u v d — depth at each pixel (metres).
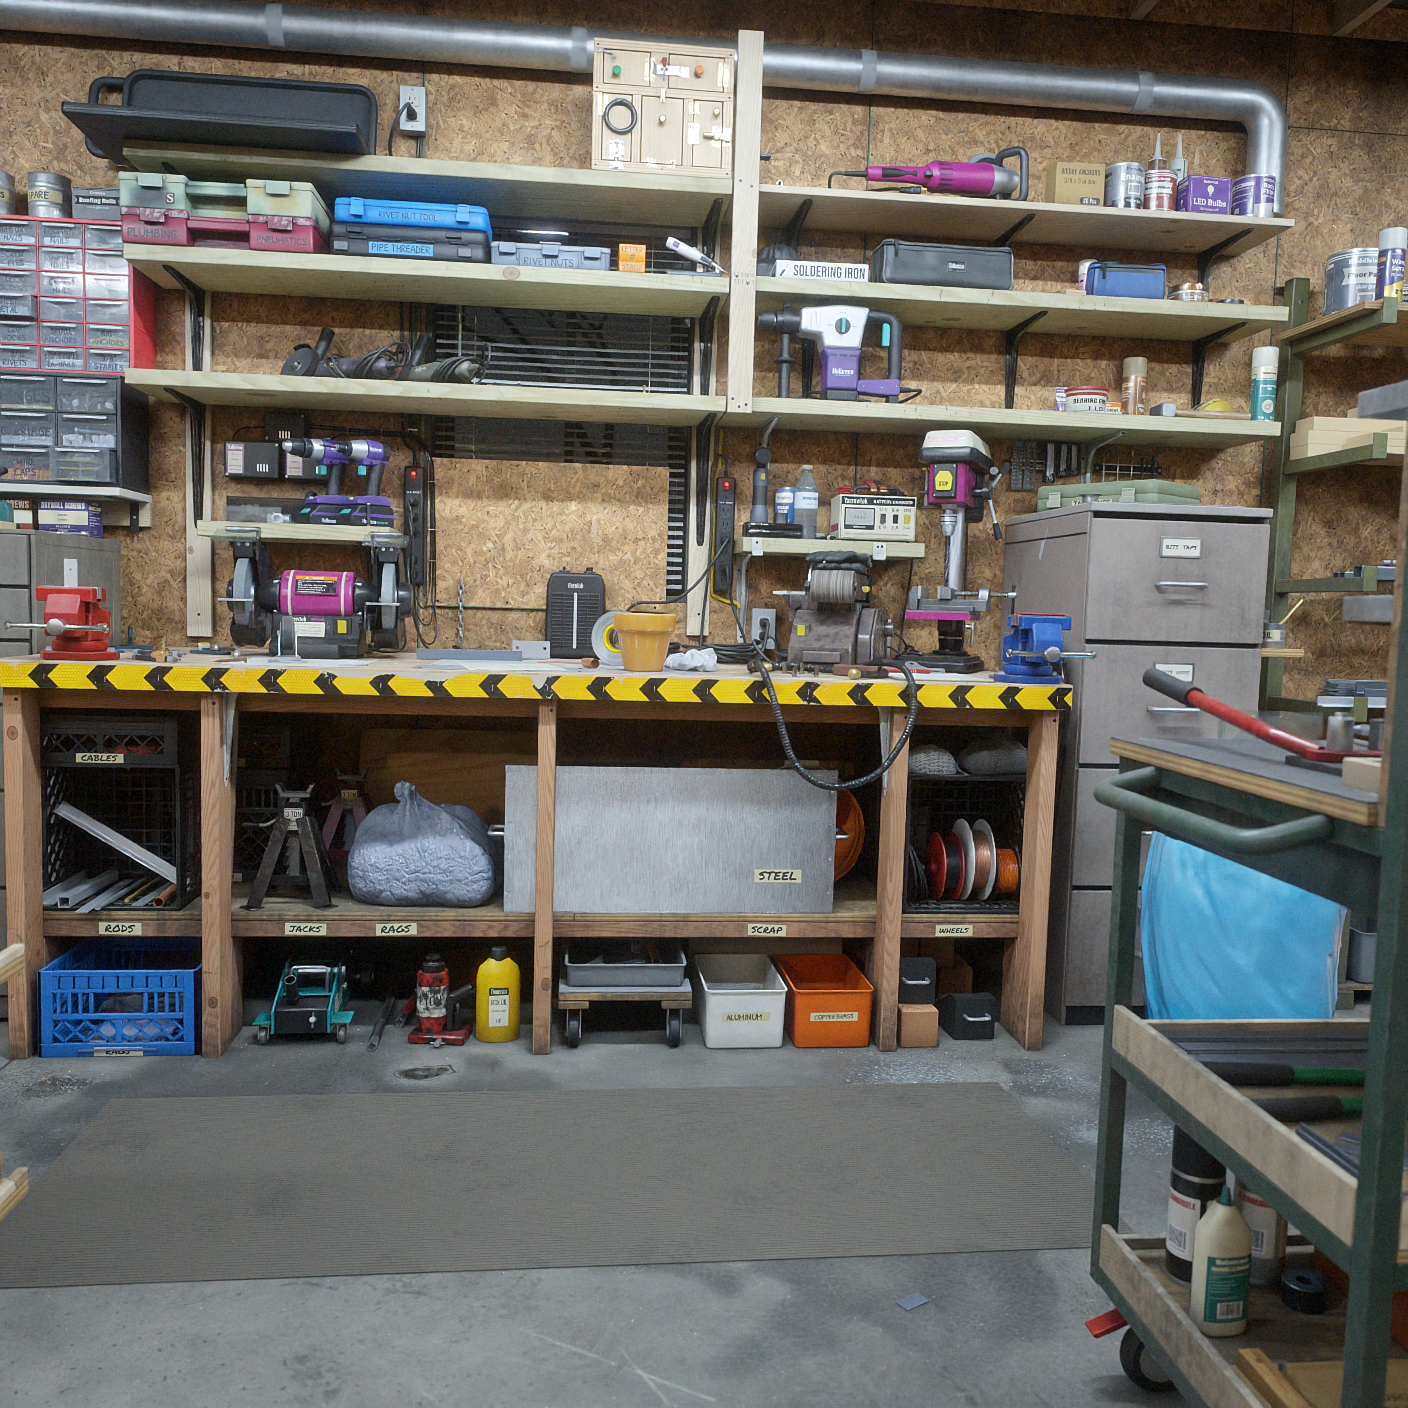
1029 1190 2.147
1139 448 3.546
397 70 3.252
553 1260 1.874
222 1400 1.530
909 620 3.521
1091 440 3.460
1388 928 1.045
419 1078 2.573
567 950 2.862
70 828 2.906
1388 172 3.551
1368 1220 1.063
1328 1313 1.487
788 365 3.180
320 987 2.904
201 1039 2.691
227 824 2.675
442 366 3.064
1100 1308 1.792
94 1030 2.636
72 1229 1.922
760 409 3.142
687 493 3.426
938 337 3.459
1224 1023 1.609
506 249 3.028
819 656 2.996
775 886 2.848
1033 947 2.825
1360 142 3.535
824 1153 2.271
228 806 2.680
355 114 3.225
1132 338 3.516
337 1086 2.519
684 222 3.308
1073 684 2.996
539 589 3.396
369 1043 2.713
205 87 3.191
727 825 2.824
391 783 3.357
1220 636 2.970
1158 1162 2.280
